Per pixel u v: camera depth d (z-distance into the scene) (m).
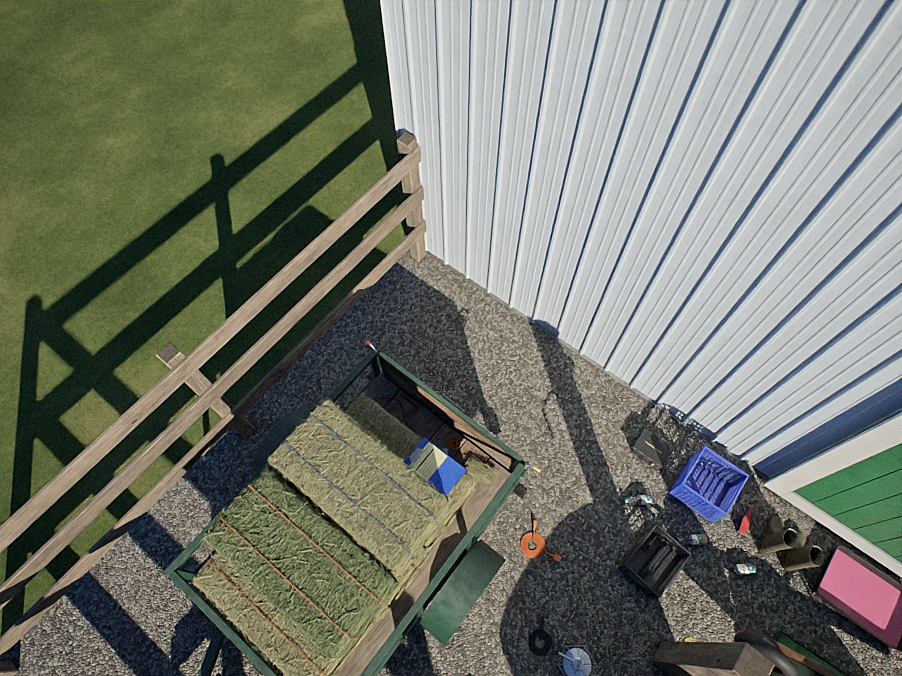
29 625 3.501
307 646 3.074
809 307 2.917
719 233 2.944
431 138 3.927
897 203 2.274
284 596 2.847
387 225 4.253
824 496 3.884
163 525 4.132
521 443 4.395
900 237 2.364
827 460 3.549
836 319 2.860
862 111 2.118
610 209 3.322
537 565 4.011
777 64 2.173
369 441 3.194
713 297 3.302
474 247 4.617
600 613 3.878
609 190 3.219
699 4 2.212
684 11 2.265
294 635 3.094
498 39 2.954
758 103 2.340
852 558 3.997
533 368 4.669
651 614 3.875
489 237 4.367
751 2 2.093
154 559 4.031
